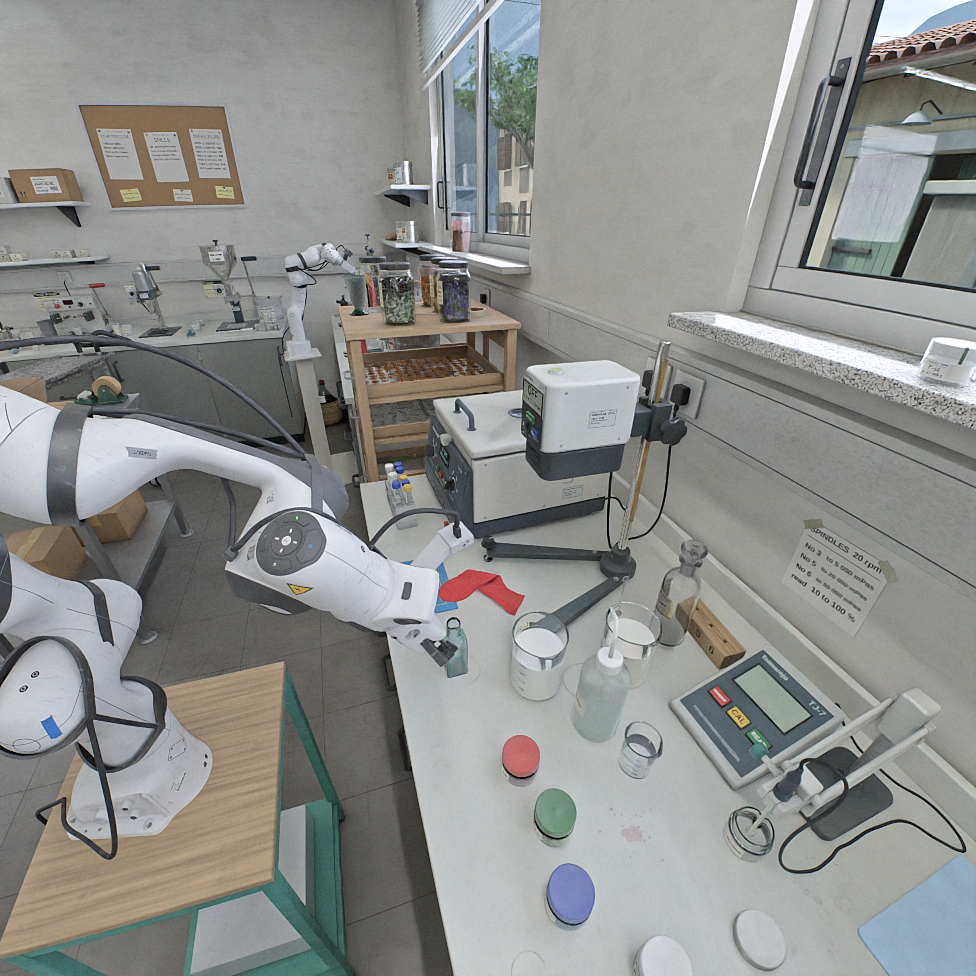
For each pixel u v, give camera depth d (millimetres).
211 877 640
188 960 973
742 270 846
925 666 633
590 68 1129
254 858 663
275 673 947
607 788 639
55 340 415
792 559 824
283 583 422
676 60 869
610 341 1193
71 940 577
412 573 537
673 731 711
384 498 1301
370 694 1744
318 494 524
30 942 562
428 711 741
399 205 3616
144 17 2615
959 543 539
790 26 651
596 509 1212
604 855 568
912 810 602
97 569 1987
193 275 3370
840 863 552
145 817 696
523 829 594
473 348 1926
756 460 817
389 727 1630
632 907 521
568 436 724
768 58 695
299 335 2708
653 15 900
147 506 2432
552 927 505
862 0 592
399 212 3642
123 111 2800
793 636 805
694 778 649
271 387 3332
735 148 787
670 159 937
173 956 1078
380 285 1395
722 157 816
